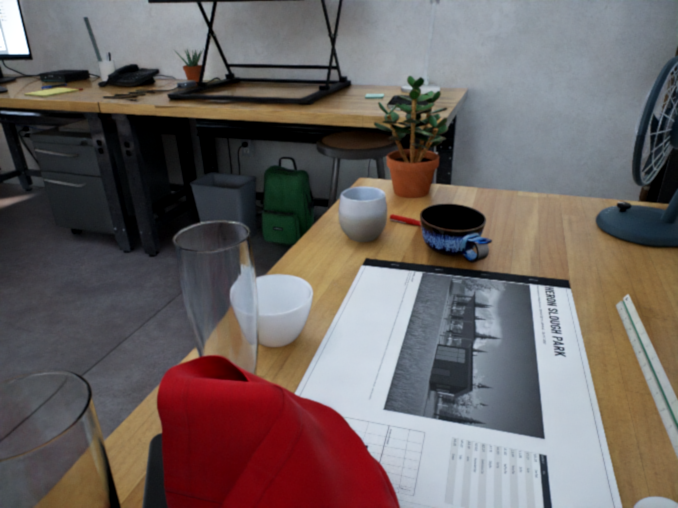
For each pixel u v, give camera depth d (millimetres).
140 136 2710
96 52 2774
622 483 437
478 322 653
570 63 2243
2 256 2586
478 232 788
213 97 2165
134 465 463
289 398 326
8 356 1845
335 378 559
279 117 1969
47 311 2113
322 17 2490
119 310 2111
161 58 2860
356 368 574
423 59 2428
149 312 2094
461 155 2569
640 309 680
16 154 3380
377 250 853
